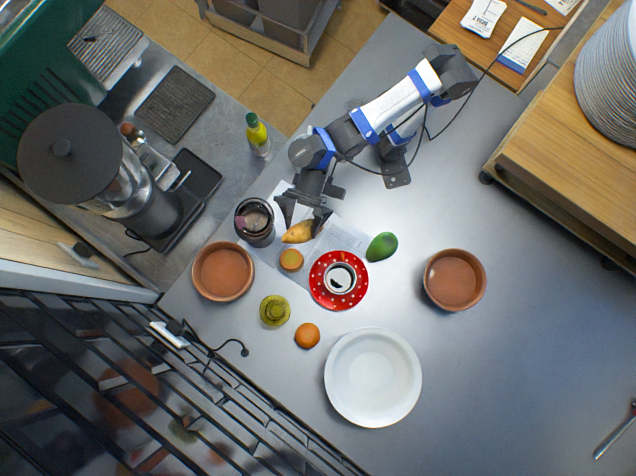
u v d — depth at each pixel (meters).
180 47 2.517
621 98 0.992
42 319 0.681
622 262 1.219
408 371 1.202
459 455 1.237
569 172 1.102
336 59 2.496
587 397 1.256
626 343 1.275
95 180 0.903
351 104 1.388
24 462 0.389
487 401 1.257
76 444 0.462
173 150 1.488
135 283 1.407
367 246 1.323
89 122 0.920
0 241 0.871
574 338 1.279
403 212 1.337
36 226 1.183
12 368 0.516
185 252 1.438
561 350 1.275
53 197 0.900
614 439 1.226
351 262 1.304
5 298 0.657
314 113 1.385
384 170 1.345
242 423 0.899
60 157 0.904
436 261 1.239
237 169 1.476
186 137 1.494
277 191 1.350
